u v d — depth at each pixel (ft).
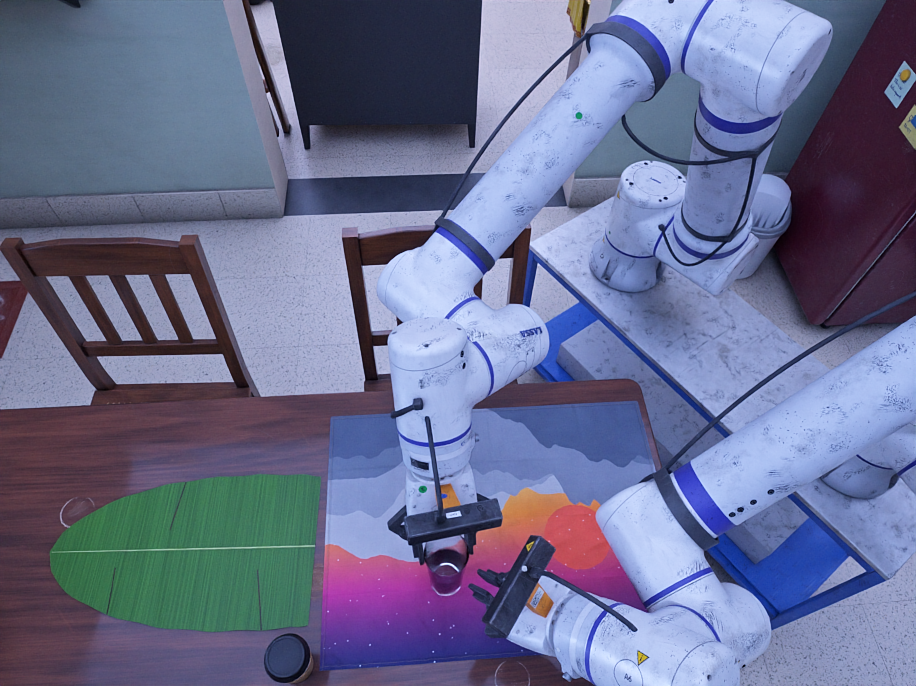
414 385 2.476
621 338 5.169
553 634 2.520
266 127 7.750
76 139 7.284
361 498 3.727
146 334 4.777
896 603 5.856
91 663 3.203
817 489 4.358
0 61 6.436
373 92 8.562
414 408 2.479
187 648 3.255
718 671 2.085
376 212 8.595
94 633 3.283
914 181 5.692
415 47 8.046
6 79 6.605
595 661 2.319
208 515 3.649
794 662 5.560
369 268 8.030
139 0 6.048
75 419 3.978
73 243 4.087
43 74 6.593
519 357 2.800
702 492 2.558
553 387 4.185
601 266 5.285
